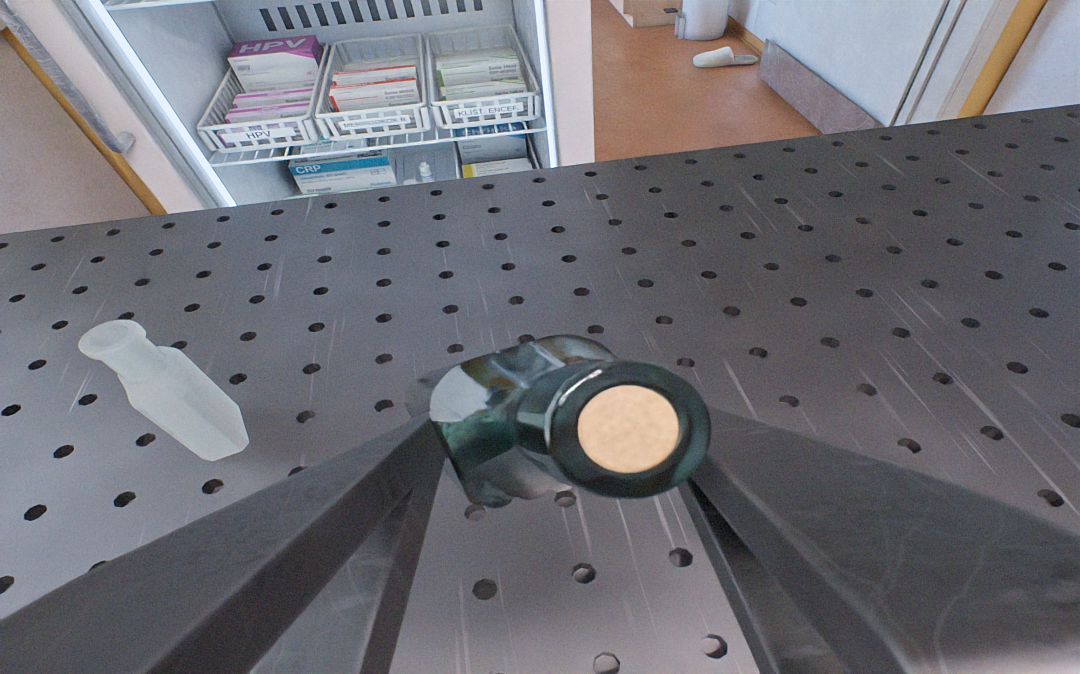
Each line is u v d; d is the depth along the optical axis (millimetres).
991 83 1615
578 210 587
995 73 1591
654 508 355
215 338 484
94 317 512
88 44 696
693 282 500
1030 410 389
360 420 415
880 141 650
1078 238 512
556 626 310
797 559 53
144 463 399
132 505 376
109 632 51
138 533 362
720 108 2418
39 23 662
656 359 440
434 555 342
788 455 71
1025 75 1503
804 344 442
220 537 68
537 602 319
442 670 298
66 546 359
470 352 456
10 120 1154
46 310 522
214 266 555
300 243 574
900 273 493
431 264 538
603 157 2185
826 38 2094
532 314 483
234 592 56
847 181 597
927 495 57
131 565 63
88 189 1337
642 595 319
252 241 581
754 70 2670
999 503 54
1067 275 480
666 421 75
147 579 60
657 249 535
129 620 53
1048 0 1406
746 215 565
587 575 339
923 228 535
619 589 322
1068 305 456
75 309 521
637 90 2588
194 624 51
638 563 331
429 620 316
